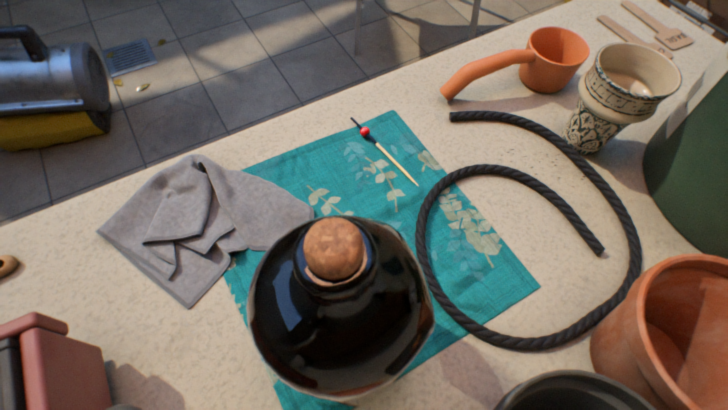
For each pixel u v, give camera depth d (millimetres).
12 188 1399
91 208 402
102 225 383
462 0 2051
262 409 314
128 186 416
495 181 433
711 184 352
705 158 352
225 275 369
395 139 458
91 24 1870
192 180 398
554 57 519
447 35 1901
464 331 349
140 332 341
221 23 1900
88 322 345
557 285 374
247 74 1726
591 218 413
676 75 370
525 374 333
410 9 1999
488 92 503
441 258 383
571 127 440
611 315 317
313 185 422
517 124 477
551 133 456
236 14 1939
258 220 392
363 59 1797
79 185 1413
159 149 1505
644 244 399
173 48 1799
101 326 343
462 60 533
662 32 572
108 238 376
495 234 398
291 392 320
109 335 339
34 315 255
